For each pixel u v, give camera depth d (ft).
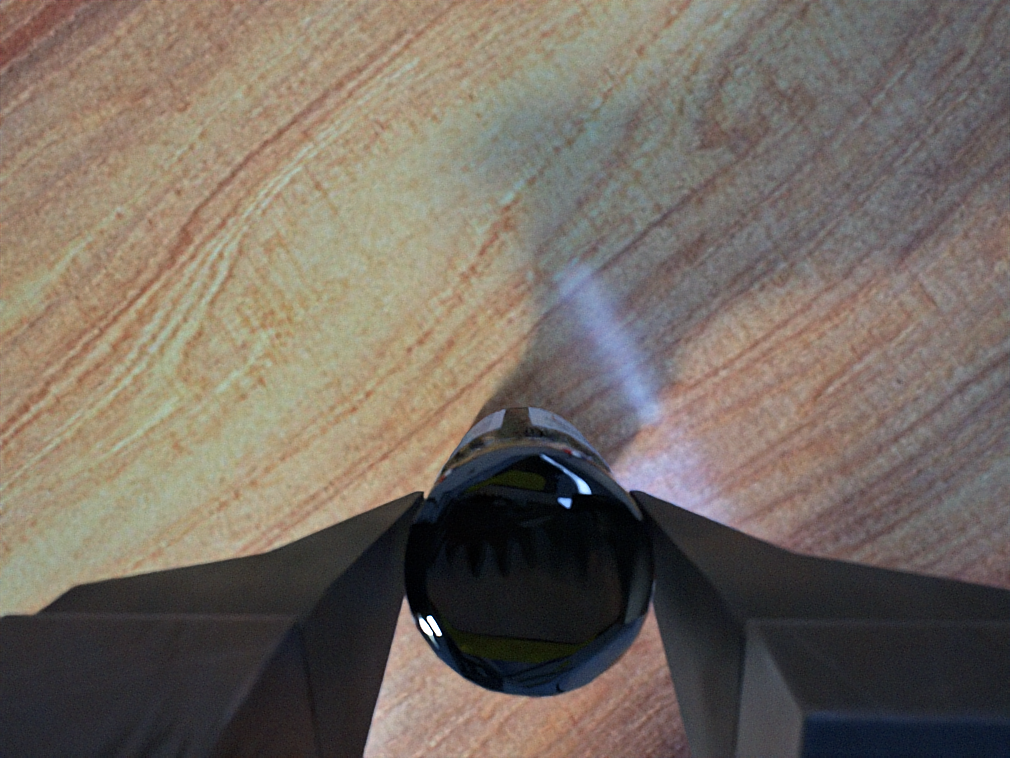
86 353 0.550
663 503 0.329
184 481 0.546
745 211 0.534
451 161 0.542
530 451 0.293
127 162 0.551
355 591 0.233
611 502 0.290
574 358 0.537
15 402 0.552
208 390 0.547
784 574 0.207
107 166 0.551
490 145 0.541
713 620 0.199
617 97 0.538
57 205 0.552
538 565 0.292
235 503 0.545
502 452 0.294
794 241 0.532
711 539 0.254
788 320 0.532
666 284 0.535
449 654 0.292
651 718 0.532
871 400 0.529
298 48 0.547
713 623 0.199
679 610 0.246
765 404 0.532
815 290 0.532
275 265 0.546
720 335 0.534
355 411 0.542
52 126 0.553
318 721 0.191
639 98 0.538
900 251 0.530
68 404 0.550
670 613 0.263
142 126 0.550
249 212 0.547
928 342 0.528
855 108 0.532
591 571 0.291
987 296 0.527
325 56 0.546
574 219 0.538
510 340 0.539
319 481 0.543
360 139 0.545
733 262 0.534
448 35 0.543
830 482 0.530
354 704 0.228
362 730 0.238
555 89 0.540
